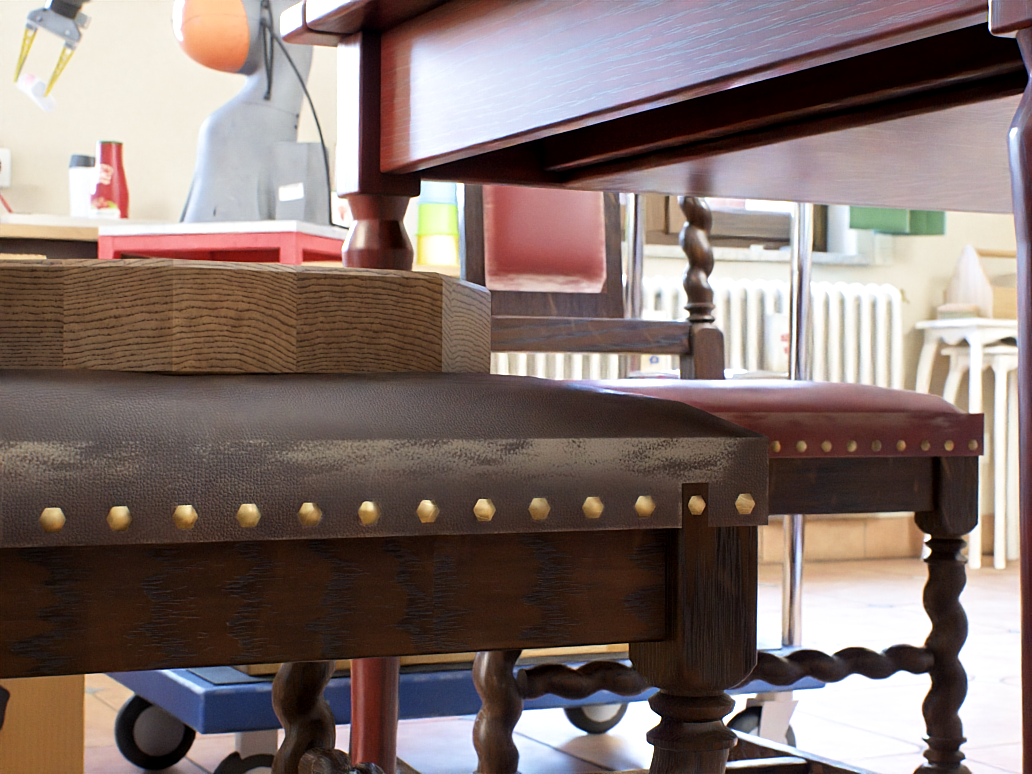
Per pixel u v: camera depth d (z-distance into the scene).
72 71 4.190
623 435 0.746
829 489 1.533
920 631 3.620
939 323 5.012
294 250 3.051
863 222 4.797
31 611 0.658
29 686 1.784
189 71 4.304
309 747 1.121
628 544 0.756
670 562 0.760
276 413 0.696
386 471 0.701
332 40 1.305
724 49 0.870
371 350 0.774
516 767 1.425
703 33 0.887
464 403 0.735
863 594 4.257
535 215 1.838
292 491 0.685
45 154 4.166
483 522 0.718
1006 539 5.312
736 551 0.768
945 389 5.079
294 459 0.686
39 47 4.159
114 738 2.473
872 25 0.767
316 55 4.435
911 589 4.371
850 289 4.922
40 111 4.161
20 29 4.141
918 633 3.591
